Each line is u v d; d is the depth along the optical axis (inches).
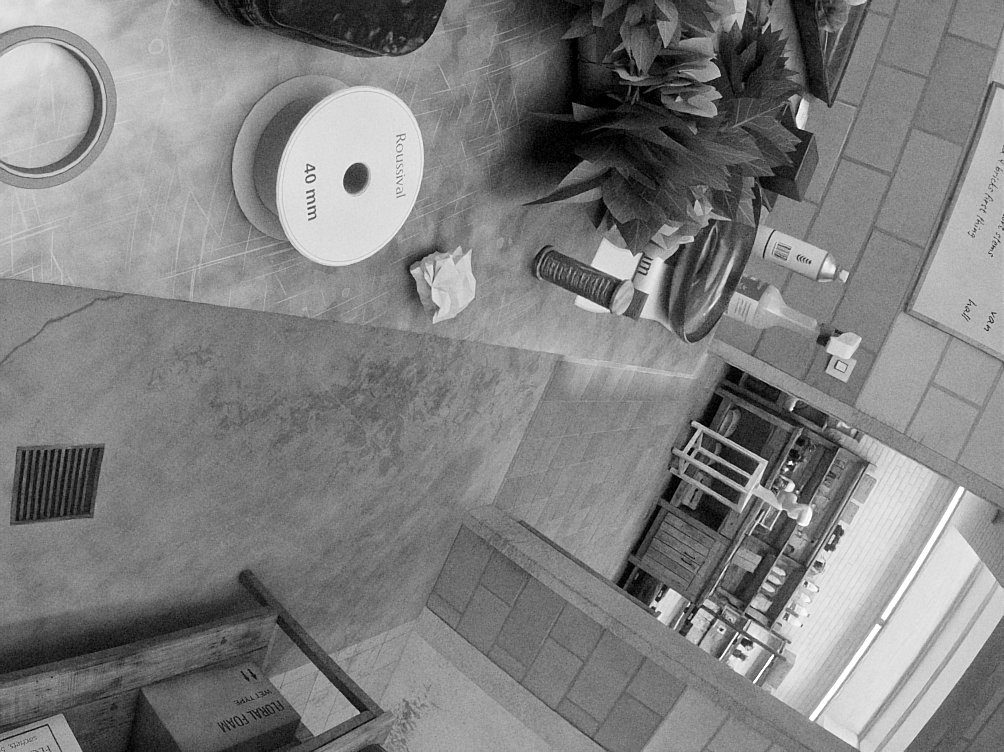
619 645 92.05
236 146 10.55
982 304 65.72
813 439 226.93
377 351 70.42
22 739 39.76
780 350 80.76
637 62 14.26
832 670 220.35
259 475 64.11
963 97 66.45
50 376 40.80
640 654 90.15
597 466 154.21
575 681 95.88
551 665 98.25
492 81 15.00
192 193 10.36
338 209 11.17
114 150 8.82
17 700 39.66
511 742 101.90
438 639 110.49
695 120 15.91
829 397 76.73
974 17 64.55
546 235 20.44
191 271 11.10
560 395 116.09
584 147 15.65
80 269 9.27
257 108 10.49
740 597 243.03
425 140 14.28
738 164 20.05
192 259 11.00
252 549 68.26
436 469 93.01
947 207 68.42
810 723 81.49
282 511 69.65
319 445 69.79
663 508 236.15
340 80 11.63
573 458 137.64
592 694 94.11
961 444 67.49
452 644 108.76
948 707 69.11
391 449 81.46
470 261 16.20
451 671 109.18
